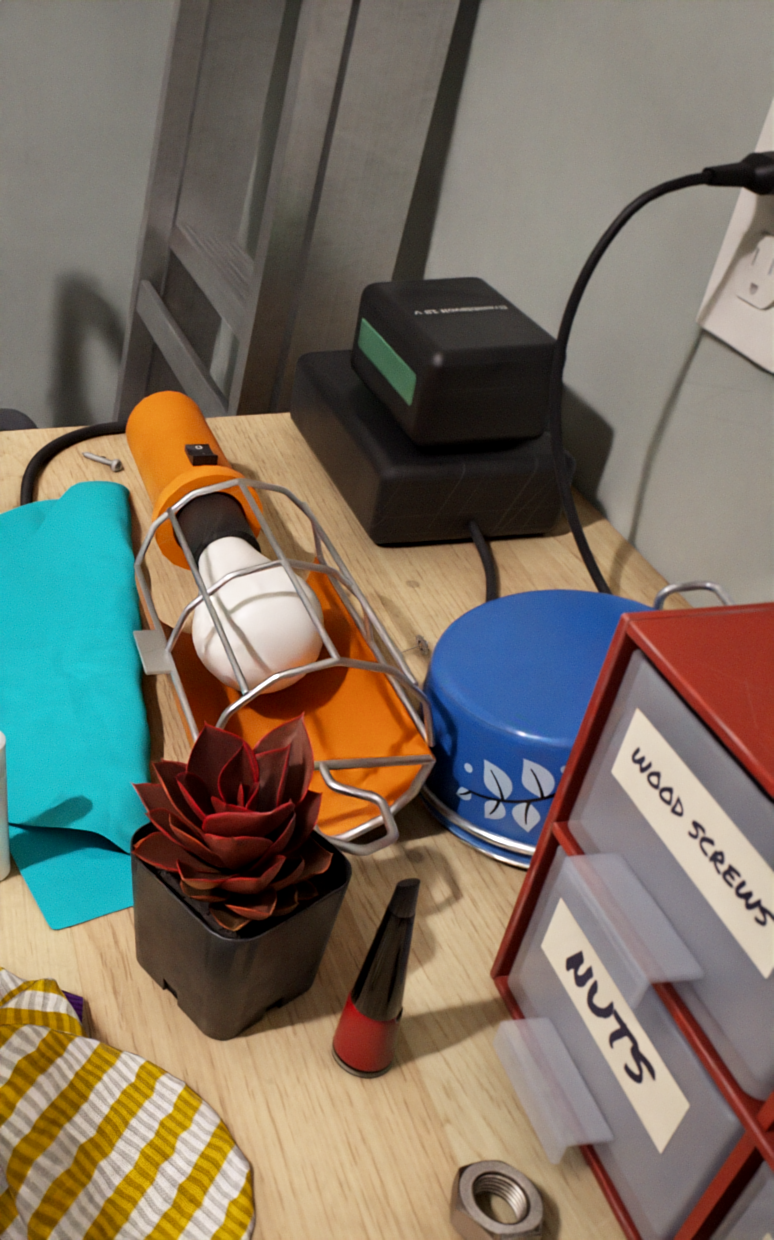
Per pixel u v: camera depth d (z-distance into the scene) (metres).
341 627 0.532
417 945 0.435
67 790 0.486
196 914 0.390
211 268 1.063
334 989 0.421
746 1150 0.293
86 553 0.635
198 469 0.580
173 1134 0.367
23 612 0.597
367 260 0.856
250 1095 0.388
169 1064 0.398
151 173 1.146
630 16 0.621
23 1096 0.356
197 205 1.165
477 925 0.442
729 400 0.568
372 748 0.487
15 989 0.409
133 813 0.471
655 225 0.614
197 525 0.565
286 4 1.153
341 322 0.881
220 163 1.140
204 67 1.082
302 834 0.388
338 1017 0.411
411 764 0.444
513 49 0.740
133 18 1.262
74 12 1.254
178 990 0.410
